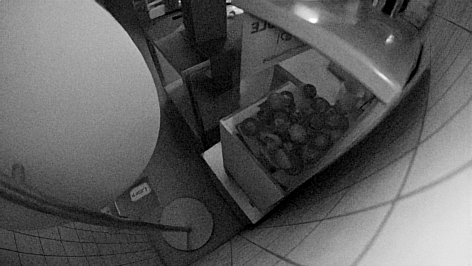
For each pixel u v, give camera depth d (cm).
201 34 79.3
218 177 79.2
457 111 5.3
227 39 84.8
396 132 17.1
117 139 25.3
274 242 23.0
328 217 15.7
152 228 53.5
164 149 147.5
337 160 53.3
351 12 16.7
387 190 9.4
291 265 11.6
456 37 8.2
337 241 9.7
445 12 18.1
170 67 205.2
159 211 120.3
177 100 145.7
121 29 14.6
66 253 34.0
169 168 138.7
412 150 9.7
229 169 74.6
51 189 20.5
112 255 58.4
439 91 9.8
